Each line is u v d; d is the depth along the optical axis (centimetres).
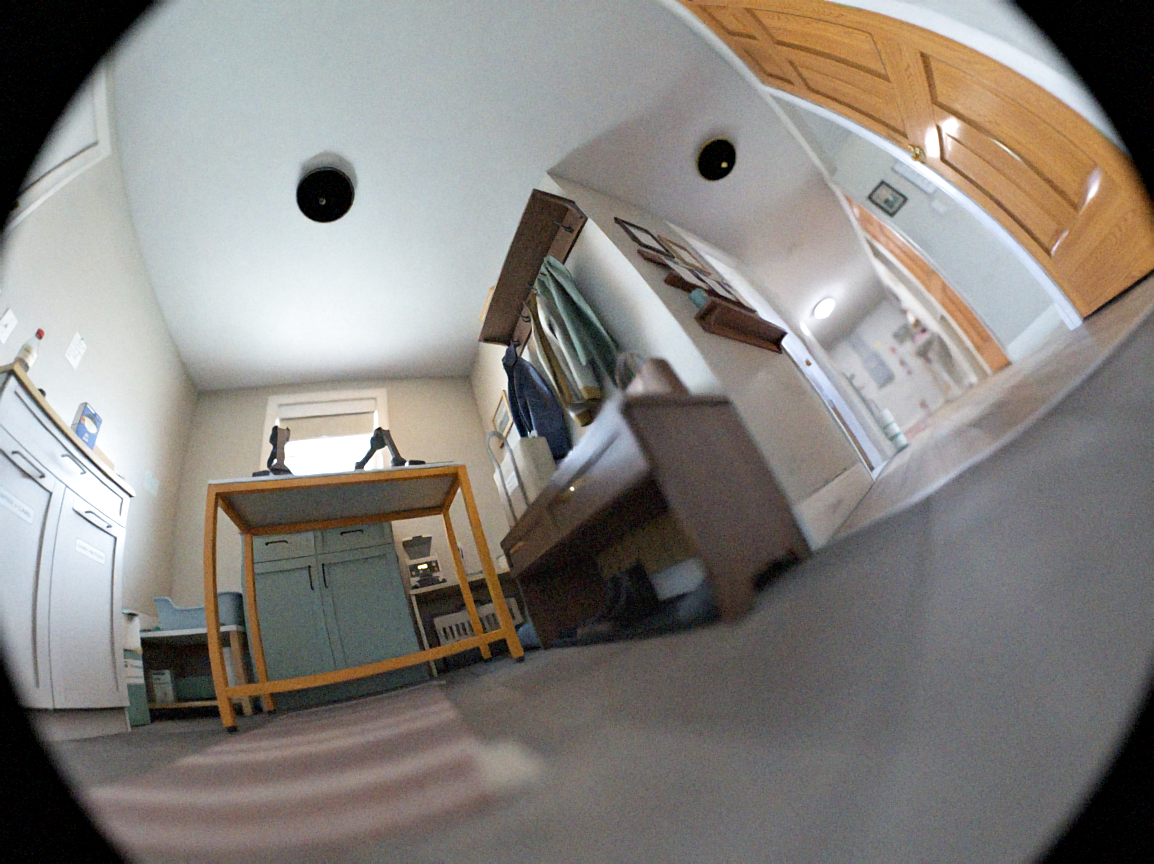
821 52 56.0
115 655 31.0
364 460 163.1
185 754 21.9
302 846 9.2
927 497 45.9
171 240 78.3
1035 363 58.9
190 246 88.9
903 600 21.8
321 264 148.3
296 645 102.7
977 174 45.6
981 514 23.1
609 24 87.7
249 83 49.4
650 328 111.5
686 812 12.2
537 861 10.6
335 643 112.1
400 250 167.5
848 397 198.6
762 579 65.9
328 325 184.8
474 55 88.4
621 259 118.7
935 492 44.5
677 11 77.9
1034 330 91.9
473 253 191.7
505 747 30.4
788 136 164.0
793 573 61.7
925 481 56.9
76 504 30.2
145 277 77.6
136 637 48.0
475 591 195.4
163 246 76.8
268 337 164.9
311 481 99.2
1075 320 36.7
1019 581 10.6
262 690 56.5
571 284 131.3
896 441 180.7
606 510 75.9
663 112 140.4
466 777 22.9
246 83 48.5
